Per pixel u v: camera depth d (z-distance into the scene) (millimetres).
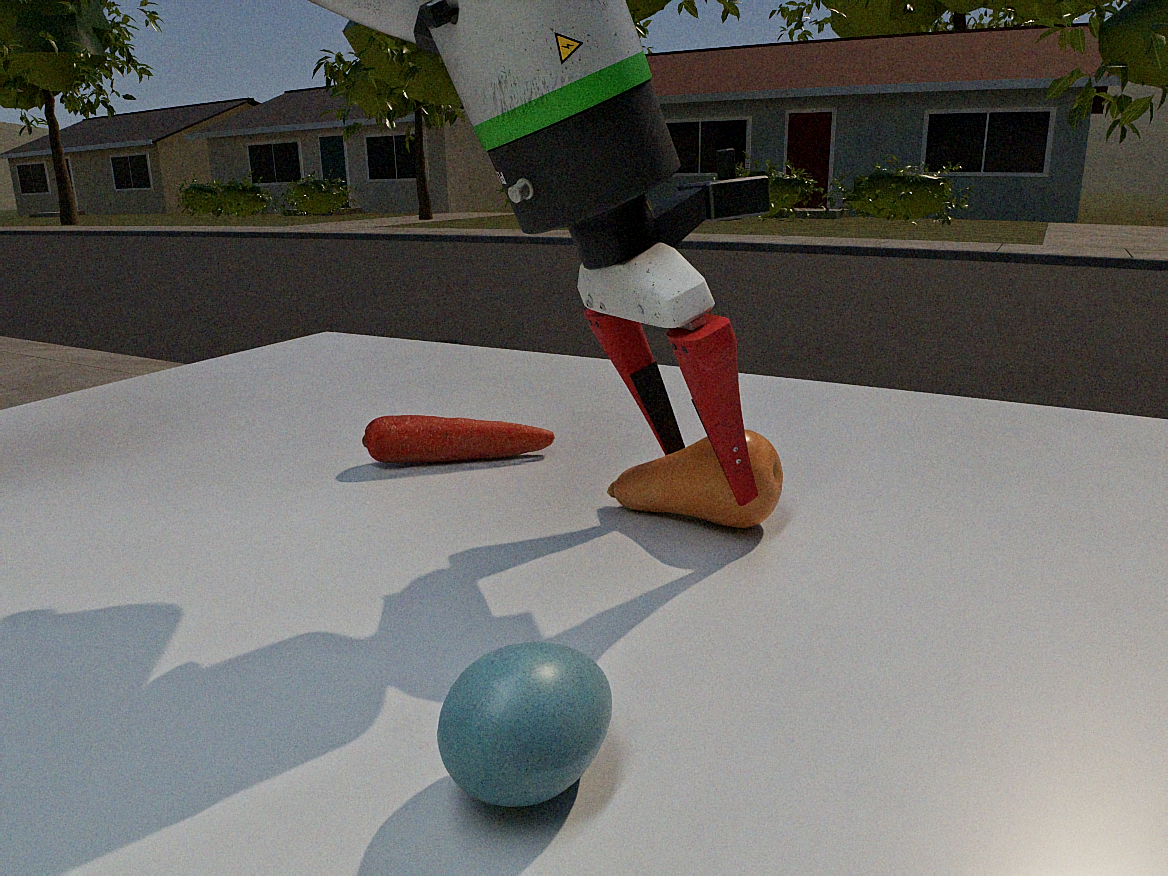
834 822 299
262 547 535
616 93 414
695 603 457
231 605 462
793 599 459
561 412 828
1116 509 569
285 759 337
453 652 414
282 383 967
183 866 282
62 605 462
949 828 294
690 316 442
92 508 603
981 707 361
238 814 307
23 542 545
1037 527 543
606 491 621
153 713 366
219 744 346
